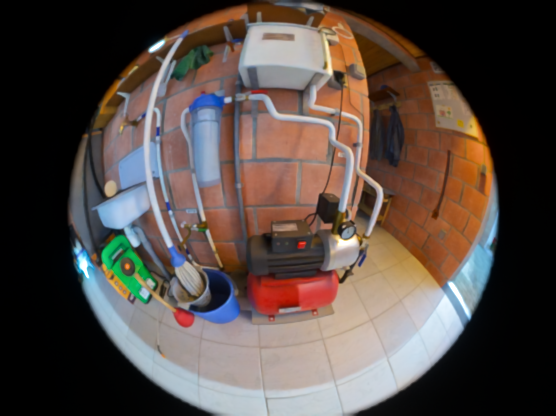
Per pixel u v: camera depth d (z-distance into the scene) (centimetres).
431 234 58.2
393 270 69.8
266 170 46.7
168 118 27.5
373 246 100.3
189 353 19.0
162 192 42.9
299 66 16.8
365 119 38.4
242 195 50.1
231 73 24.3
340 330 40.2
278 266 35.1
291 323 47.2
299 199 54.4
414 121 52.7
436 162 45.0
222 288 56.4
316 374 18.9
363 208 153.6
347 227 30.1
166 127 29.3
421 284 46.6
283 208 55.2
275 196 52.1
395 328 28.6
